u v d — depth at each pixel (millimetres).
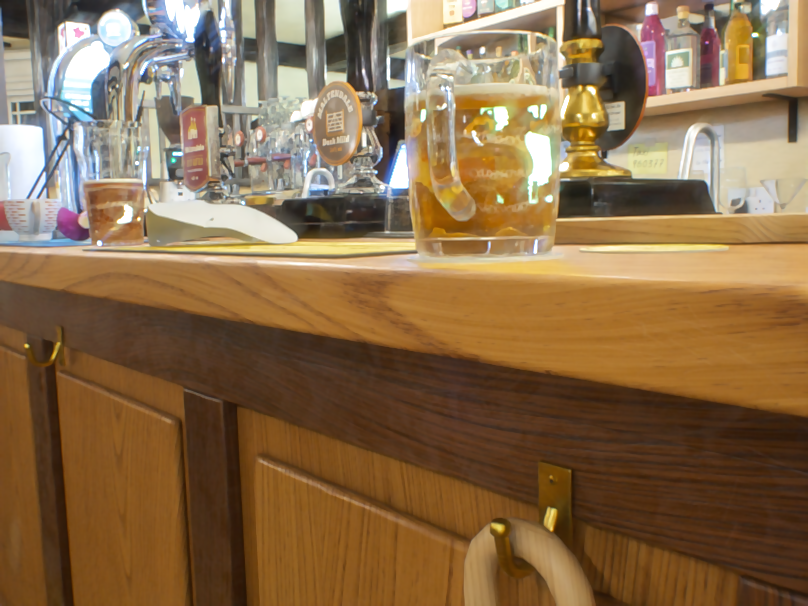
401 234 1017
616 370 321
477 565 458
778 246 529
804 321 262
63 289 882
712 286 287
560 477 450
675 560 422
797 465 349
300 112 3771
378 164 3430
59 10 4666
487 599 462
